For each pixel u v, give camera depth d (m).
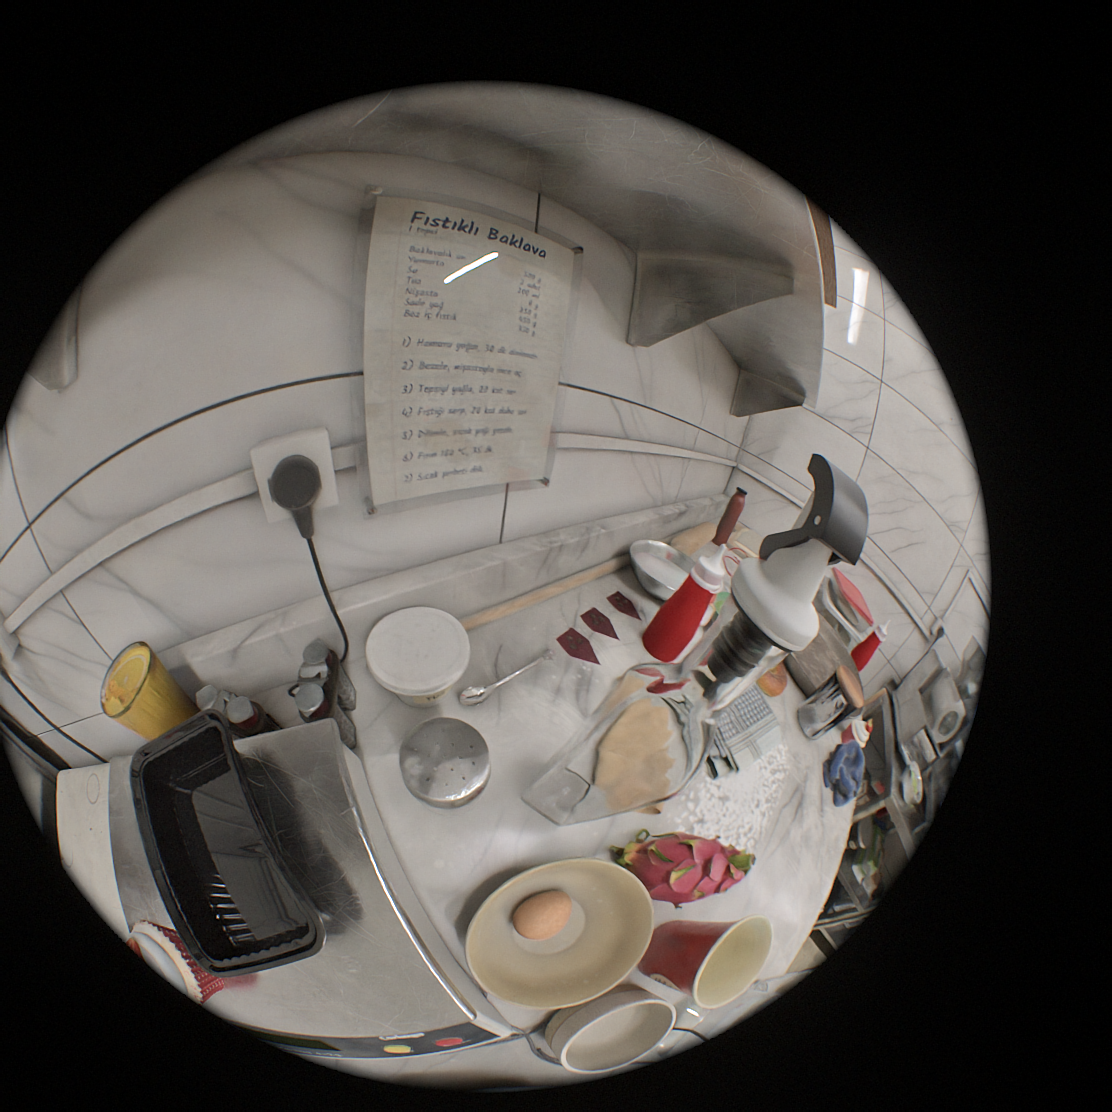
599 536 0.468
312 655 0.228
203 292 0.059
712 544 0.709
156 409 0.094
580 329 0.249
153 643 0.184
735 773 0.224
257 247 0.058
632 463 0.465
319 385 0.177
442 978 0.051
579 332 0.251
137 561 0.141
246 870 0.076
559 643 0.389
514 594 0.434
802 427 0.508
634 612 0.447
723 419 0.576
